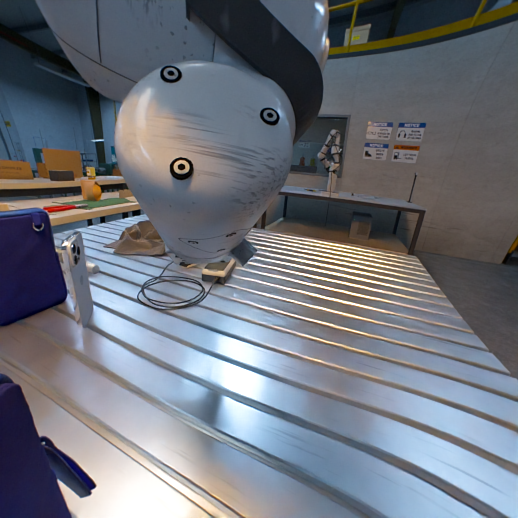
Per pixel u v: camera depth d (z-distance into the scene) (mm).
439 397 274
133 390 277
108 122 15508
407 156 3344
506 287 2492
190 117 81
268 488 184
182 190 80
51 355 300
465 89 2891
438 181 3288
